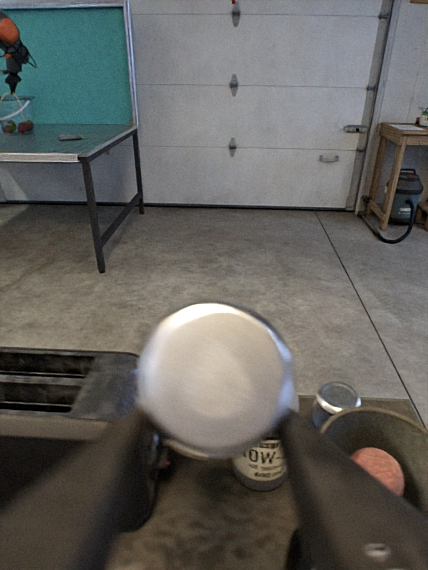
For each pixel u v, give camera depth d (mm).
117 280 2647
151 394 101
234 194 3886
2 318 2242
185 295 2484
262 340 106
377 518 72
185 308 108
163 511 490
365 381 1819
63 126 3313
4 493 432
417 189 3377
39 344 2038
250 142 3629
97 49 3156
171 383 102
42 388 441
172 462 552
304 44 3206
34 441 389
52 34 3124
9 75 2680
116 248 3103
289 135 3578
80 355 480
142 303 2397
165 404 101
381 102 3442
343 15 3088
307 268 2826
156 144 3683
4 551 63
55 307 2349
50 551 64
